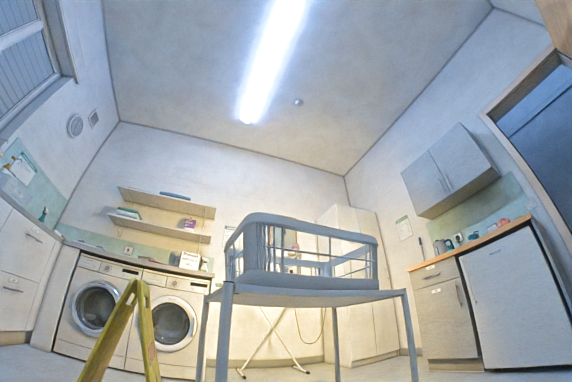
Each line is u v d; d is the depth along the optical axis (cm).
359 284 61.8
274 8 170.9
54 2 89.5
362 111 276.3
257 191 308.4
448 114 196.2
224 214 269.2
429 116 224.0
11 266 72.8
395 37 184.3
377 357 179.2
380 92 247.7
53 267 114.6
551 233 86.1
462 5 135.5
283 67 228.6
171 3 158.2
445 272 125.7
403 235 237.3
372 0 155.2
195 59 216.0
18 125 103.4
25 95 110.4
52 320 95.7
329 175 387.9
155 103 264.1
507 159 128.4
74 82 155.4
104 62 193.4
